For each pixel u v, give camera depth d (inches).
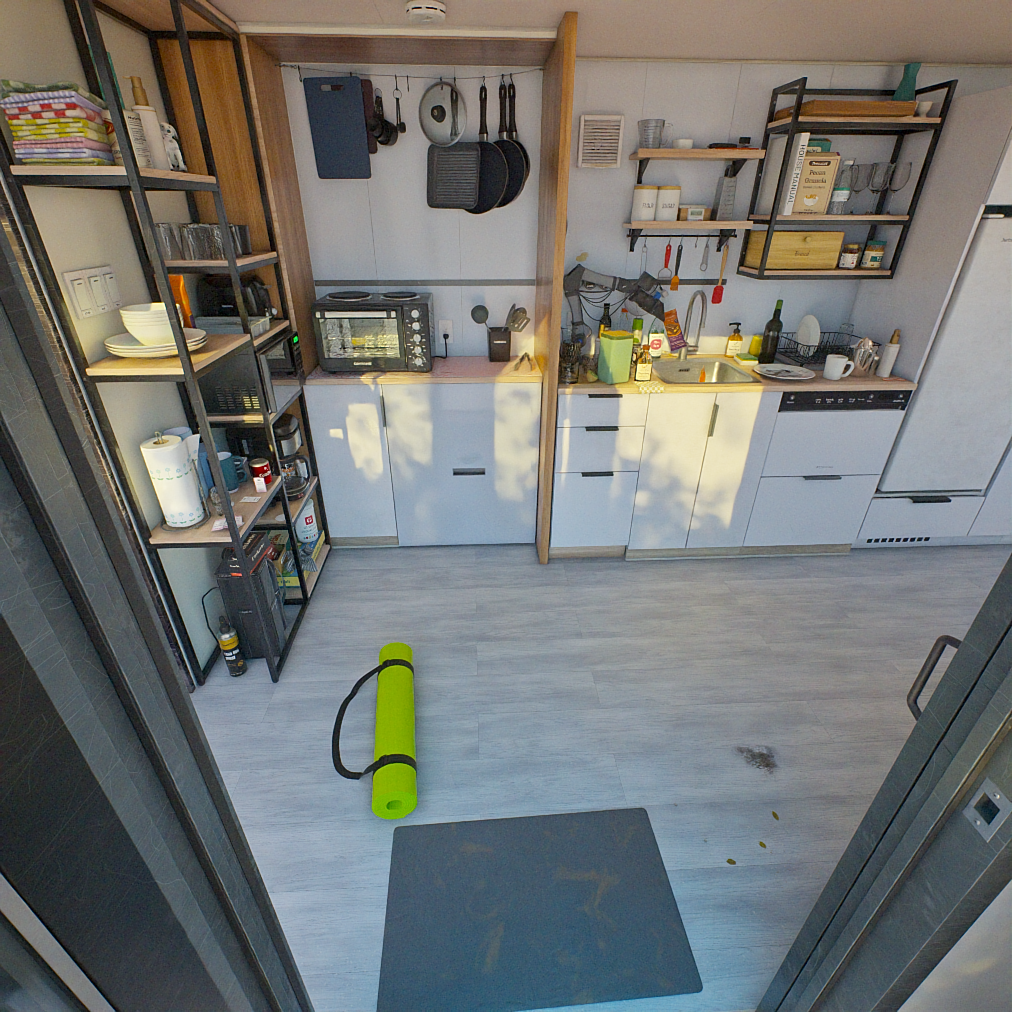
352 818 62.95
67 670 14.18
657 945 52.02
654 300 98.83
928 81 91.44
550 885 56.61
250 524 72.46
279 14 68.60
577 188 96.38
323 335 94.31
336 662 84.58
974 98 81.76
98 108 50.03
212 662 83.26
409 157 92.79
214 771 27.50
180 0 58.31
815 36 76.56
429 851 59.56
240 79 73.94
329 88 87.64
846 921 33.64
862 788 66.40
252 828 61.90
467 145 89.11
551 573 105.43
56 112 47.36
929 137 89.88
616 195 97.24
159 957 18.39
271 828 61.91
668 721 75.02
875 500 104.91
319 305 90.57
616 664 84.39
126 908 16.76
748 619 93.76
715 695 79.06
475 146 88.87
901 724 74.69
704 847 60.20
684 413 94.01
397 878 57.15
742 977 50.02
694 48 82.45
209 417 79.81
